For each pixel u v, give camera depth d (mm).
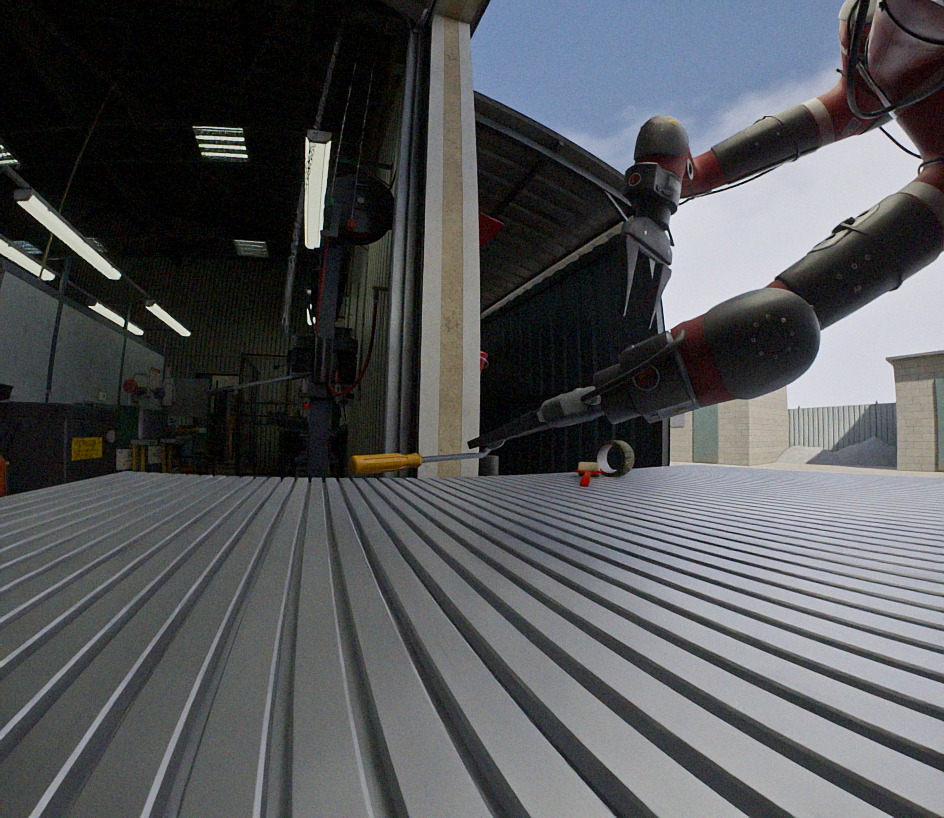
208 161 3319
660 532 352
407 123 1195
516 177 2330
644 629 168
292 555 281
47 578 154
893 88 136
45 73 1709
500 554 302
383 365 1707
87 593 153
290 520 394
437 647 157
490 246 3341
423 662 155
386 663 142
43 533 223
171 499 437
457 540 364
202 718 101
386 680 129
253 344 7154
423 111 1224
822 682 83
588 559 279
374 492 626
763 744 72
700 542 301
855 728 58
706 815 51
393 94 2307
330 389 1375
